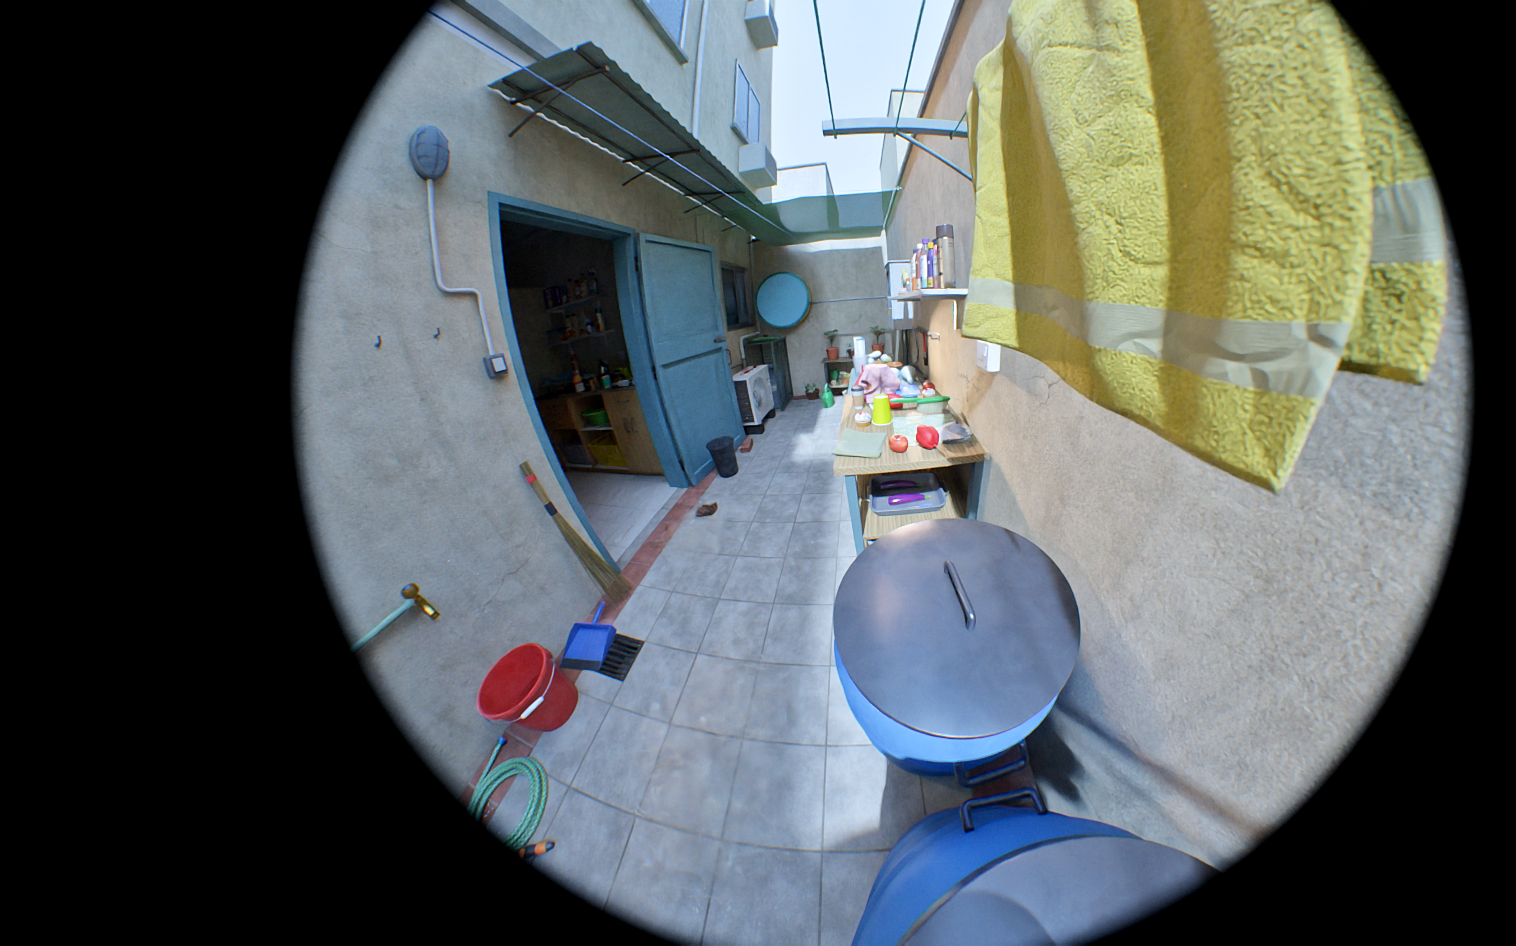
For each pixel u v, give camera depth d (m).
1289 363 0.066
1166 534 0.252
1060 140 0.178
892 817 0.312
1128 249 0.161
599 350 2.065
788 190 8.316
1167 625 0.213
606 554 1.011
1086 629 0.369
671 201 1.705
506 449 0.601
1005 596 0.383
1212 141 0.074
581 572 0.826
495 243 0.510
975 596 0.393
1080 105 0.148
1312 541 0.083
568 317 1.826
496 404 0.575
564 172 0.746
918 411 1.262
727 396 2.528
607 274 1.863
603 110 0.651
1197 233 0.108
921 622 0.359
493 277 0.531
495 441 0.557
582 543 0.825
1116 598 0.318
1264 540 0.127
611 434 2.257
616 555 1.173
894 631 0.347
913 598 0.405
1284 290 0.063
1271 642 0.088
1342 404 0.074
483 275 0.489
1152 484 0.288
